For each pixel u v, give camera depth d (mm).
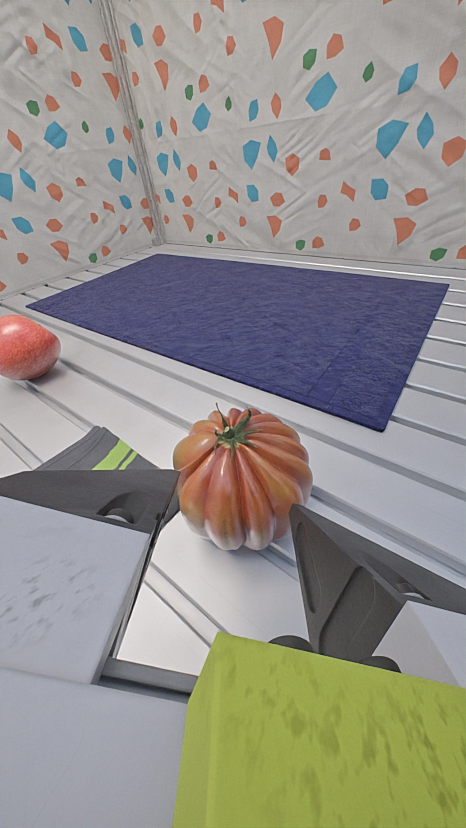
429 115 405
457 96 381
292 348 339
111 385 332
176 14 507
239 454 152
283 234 623
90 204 660
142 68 594
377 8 377
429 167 434
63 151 588
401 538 182
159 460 238
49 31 515
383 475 208
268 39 456
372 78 416
